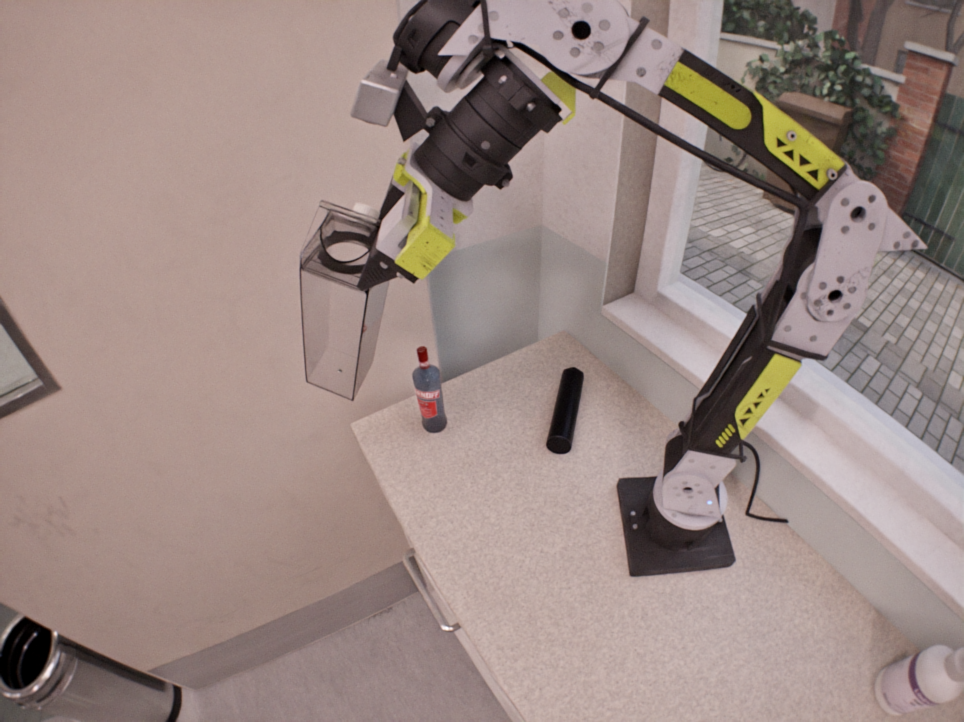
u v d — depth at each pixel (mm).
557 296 854
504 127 273
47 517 481
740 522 545
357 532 934
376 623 1210
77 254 368
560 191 721
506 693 408
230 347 549
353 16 401
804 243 284
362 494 870
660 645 434
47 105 273
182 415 555
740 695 374
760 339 334
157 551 647
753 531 532
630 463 635
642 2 447
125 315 439
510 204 742
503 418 711
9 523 440
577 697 398
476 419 711
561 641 449
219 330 527
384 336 686
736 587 476
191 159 397
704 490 438
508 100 254
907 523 396
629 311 735
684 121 542
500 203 730
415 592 1268
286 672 1069
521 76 253
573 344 842
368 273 329
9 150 269
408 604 1261
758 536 525
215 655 918
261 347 576
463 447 669
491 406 731
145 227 405
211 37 336
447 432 692
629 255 716
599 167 621
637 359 718
